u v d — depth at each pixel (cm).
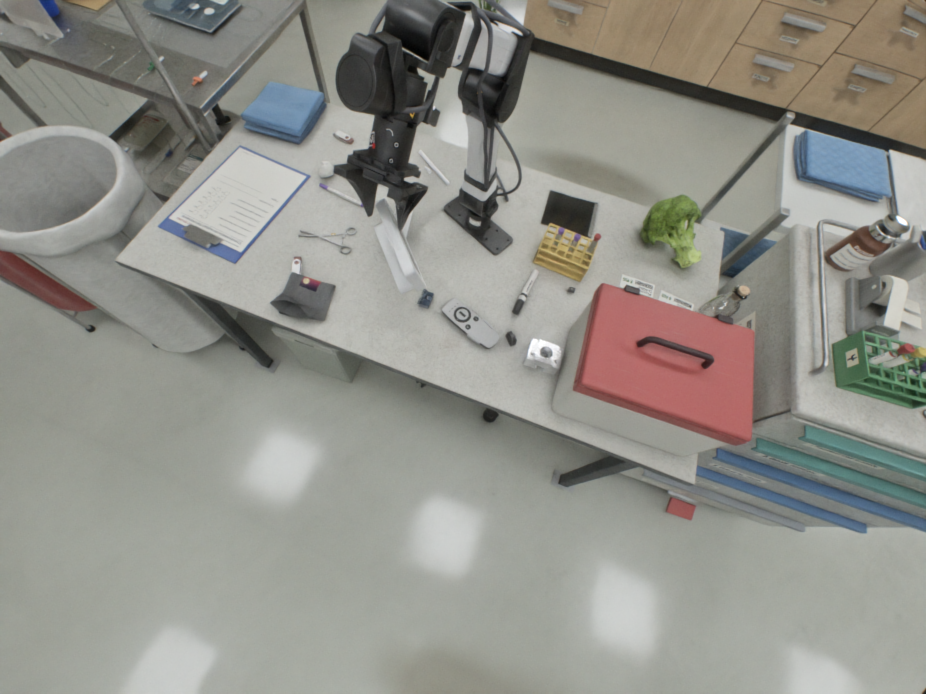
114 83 119.7
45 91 220.1
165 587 133.7
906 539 153.2
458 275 99.8
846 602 143.6
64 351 163.6
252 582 135.5
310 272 97.8
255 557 138.5
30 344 163.9
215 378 162.6
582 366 71.5
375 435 157.2
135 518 141.2
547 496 151.8
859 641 139.0
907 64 198.9
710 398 69.8
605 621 136.8
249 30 118.8
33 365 160.6
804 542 150.6
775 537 150.7
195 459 149.9
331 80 237.8
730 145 235.0
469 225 103.3
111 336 167.2
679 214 94.2
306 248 100.5
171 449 150.9
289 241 101.0
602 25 230.1
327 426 157.5
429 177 112.2
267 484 147.9
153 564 136.1
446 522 146.2
